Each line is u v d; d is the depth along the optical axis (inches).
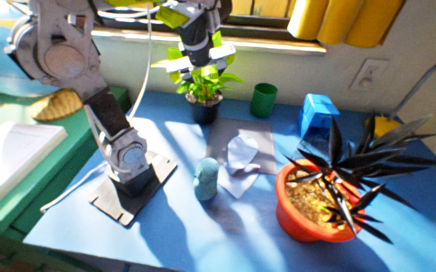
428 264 13.67
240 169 18.81
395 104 27.21
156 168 18.81
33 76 8.16
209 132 23.45
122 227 14.93
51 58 7.91
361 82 25.17
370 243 14.60
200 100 22.10
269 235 14.81
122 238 14.35
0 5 17.66
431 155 21.73
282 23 25.09
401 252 14.20
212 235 14.69
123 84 31.40
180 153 20.83
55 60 8.03
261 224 15.42
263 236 14.74
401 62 23.28
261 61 25.58
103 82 10.34
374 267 13.43
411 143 23.13
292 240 14.59
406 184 18.70
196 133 23.33
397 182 18.84
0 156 18.36
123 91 30.17
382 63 23.44
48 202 19.47
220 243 14.29
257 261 13.50
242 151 21.12
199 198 16.51
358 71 24.73
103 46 27.22
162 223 15.25
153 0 9.83
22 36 7.33
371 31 16.74
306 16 18.09
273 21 25.07
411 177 19.34
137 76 29.94
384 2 15.30
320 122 20.85
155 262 13.27
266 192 17.59
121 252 13.66
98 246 13.90
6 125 21.72
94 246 13.89
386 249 14.32
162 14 11.65
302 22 18.63
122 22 26.24
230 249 14.01
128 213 15.41
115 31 25.93
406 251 14.26
